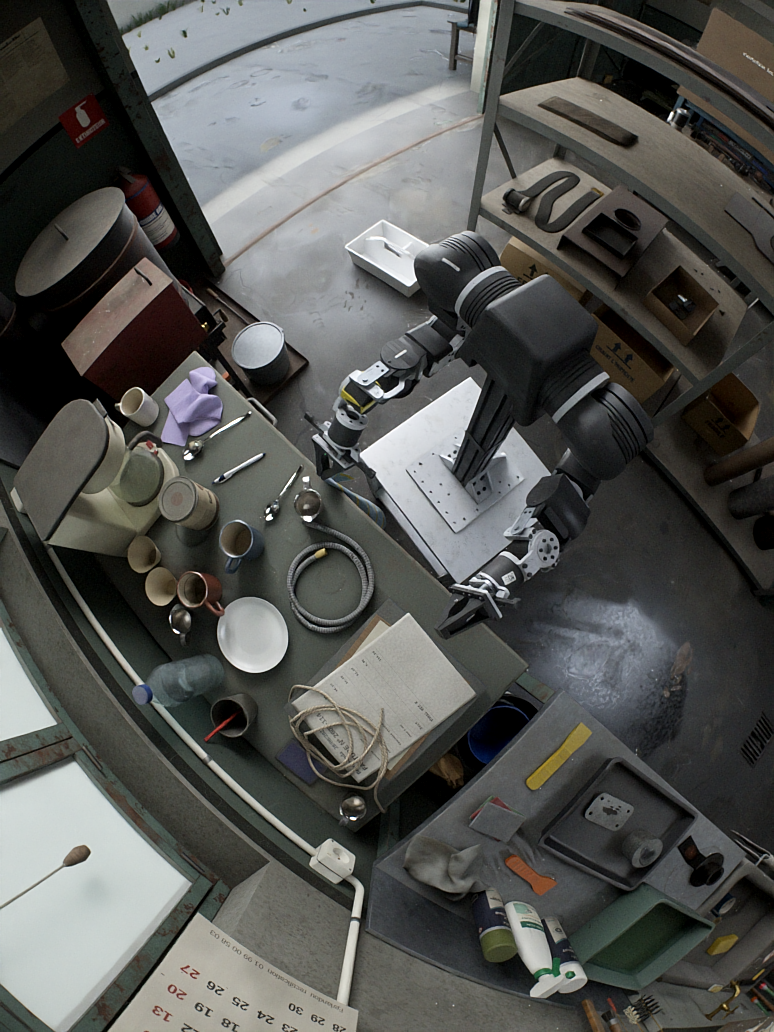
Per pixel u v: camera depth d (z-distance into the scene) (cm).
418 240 178.3
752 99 34.1
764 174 202.8
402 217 194.8
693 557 167.1
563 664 161.2
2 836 26.1
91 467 63.2
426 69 231.6
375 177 201.0
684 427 165.9
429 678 82.7
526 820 74.5
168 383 99.0
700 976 60.5
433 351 73.3
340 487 93.5
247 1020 18.5
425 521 122.3
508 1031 34.1
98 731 58.4
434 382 179.0
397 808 101.2
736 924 74.9
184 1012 15.2
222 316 153.4
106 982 18.4
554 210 124.5
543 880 70.8
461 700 82.0
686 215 72.1
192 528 89.1
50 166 76.9
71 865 30.0
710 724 154.8
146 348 98.4
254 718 86.8
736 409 161.9
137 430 97.1
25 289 76.9
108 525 77.6
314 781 83.8
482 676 88.2
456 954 54.4
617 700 158.4
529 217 123.5
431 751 85.7
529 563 62.8
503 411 70.7
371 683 82.5
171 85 236.8
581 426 50.0
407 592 91.0
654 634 162.3
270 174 203.7
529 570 62.8
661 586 165.4
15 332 83.1
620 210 117.2
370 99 219.8
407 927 56.9
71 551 83.8
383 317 184.2
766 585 154.6
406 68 232.0
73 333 86.8
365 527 93.1
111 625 78.0
